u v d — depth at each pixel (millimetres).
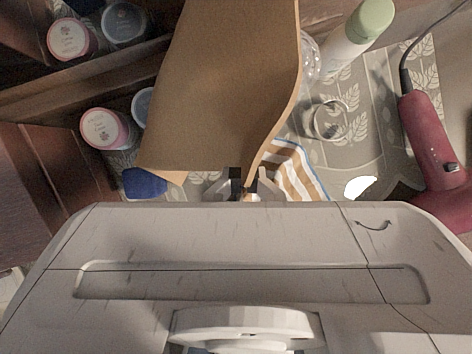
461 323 61
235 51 112
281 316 59
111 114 258
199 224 99
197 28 119
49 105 275
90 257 87
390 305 69
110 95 282
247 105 136
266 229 96
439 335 56
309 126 290
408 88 261
